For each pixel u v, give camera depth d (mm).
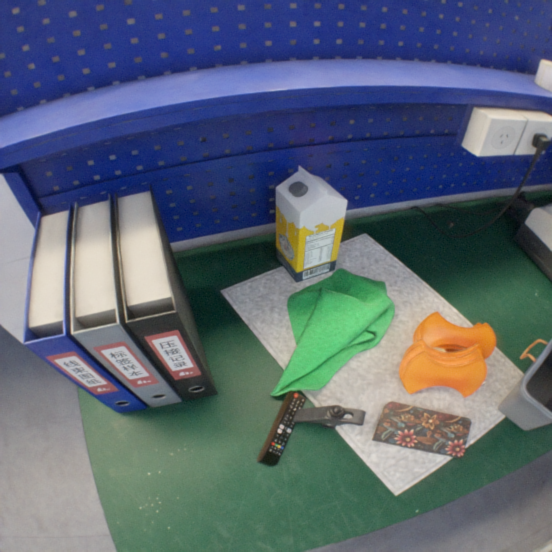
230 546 472
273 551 467
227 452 586
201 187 715
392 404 617
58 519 1062
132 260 464
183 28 431
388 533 1063
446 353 632
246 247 890
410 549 1009
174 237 809
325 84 440
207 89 431
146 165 634
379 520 497
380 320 719
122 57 444
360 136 703
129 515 501
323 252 762
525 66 598
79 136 372
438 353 633
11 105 441
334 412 533
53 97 460
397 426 590
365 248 880
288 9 438
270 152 678
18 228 698
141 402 610
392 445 583
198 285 818
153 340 441
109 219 505
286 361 696
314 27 476
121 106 410
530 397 488
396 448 579
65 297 419
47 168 566
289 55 516
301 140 680
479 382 616
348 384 663
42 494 1126
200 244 915
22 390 1430
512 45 545
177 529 489
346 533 485
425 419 595
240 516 510
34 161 538
